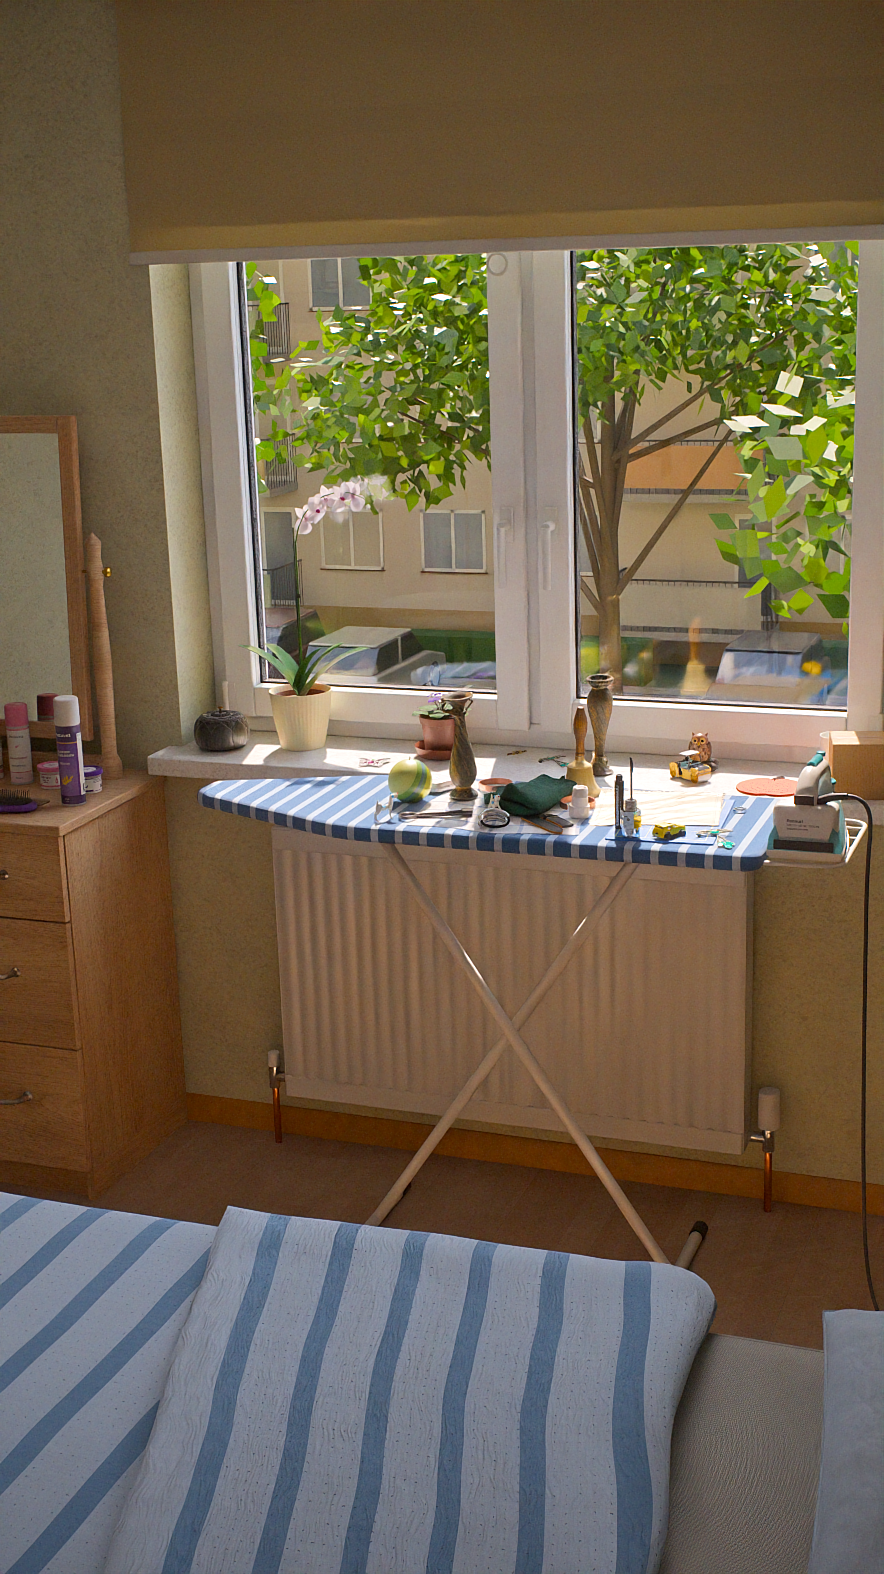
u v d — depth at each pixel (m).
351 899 3.905
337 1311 2.389
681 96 3.351
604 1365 2.247
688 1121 3.764
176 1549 1.945
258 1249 2.531
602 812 3.367
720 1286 3.526
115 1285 2.531
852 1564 1.823
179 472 3.975
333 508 3.889
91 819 3.796
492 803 3.363
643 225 3.429
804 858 3.115
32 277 3.900
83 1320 2.449
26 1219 2.714
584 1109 3.838
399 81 3.519
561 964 3.495
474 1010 3.867
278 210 3.662
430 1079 3.945
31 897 3.766
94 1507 2.078
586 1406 2.172
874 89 3.238
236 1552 1.947
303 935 3.962
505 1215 3.814
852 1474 1.950
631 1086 3.788
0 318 3.951
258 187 3.664
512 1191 3.911
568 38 3.394
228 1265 2.492
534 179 3.476
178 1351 2.298
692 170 3.375
